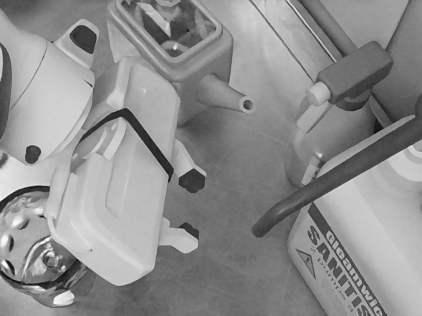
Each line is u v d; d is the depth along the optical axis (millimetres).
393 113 761
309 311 816
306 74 864
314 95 605
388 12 642
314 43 797
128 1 736
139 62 638
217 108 858
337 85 605
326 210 626
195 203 839
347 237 616
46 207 542
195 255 829
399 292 590
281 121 854
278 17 841
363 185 594
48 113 535
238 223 834
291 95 859
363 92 644
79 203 547
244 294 821
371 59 611
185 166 665
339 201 604
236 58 869
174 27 723
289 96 859
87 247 553
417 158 548
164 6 701
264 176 843
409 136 485
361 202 594
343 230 617
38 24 883
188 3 733
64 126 543
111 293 824
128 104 622
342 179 486
